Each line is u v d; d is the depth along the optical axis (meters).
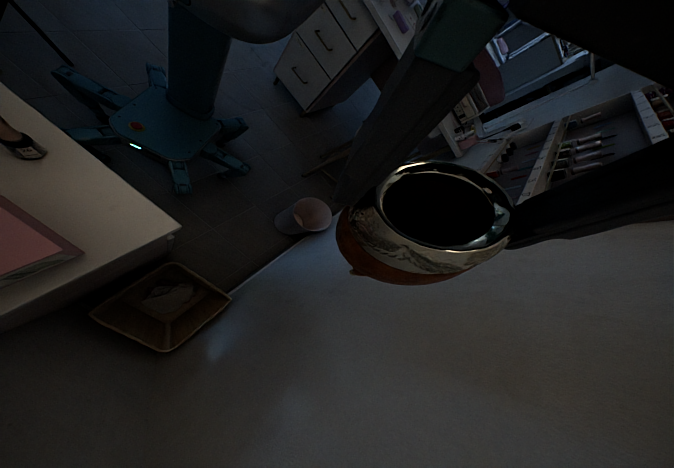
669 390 0.169
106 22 1.039
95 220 0.287
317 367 0.371
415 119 0.061
